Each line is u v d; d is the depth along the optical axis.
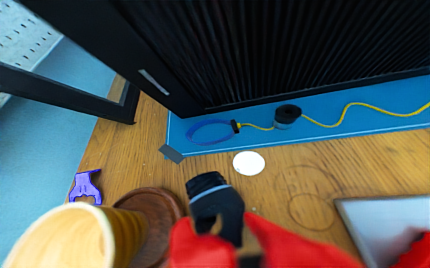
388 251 0.108
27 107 0.234
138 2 0.095
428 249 0.097
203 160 0.199
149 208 0.157
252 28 0.103
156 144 0.235
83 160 0.260
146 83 0.148
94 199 0.214
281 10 0.097
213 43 0.112
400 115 0.160
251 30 0.105
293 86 0.178
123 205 0.171
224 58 0.134
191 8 0.088
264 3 0.088
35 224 0.109
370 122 0.167
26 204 0.207
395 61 0.149
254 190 0.165
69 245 0.122
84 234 0.131
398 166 0.142
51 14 0.084
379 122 0.164
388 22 0.107
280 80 0.166
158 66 0.128
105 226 0.094
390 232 0.112
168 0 0.087
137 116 0.281
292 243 0.050
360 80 0.175
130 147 0.246
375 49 0.134
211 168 0.191
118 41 0.102
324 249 0.055
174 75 0.144
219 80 0.155
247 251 0.140
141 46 0.108
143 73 0.134
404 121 0.158
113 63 0.121
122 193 0.207
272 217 0.148
